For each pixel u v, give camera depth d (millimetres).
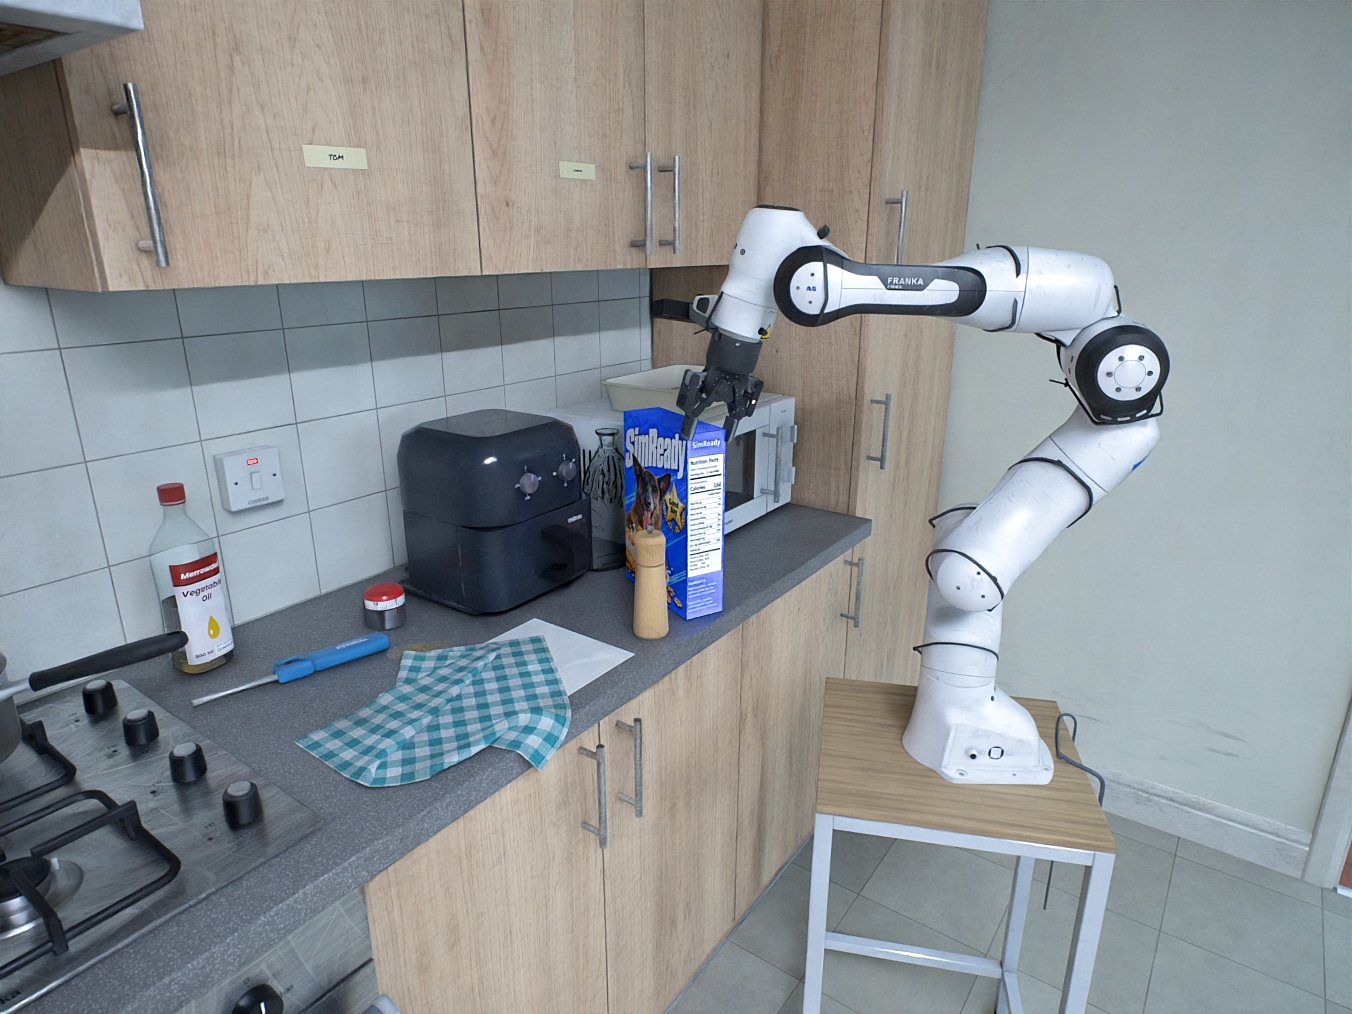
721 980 1752
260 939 757
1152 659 2116
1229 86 1745
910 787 1226
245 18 898
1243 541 1934
